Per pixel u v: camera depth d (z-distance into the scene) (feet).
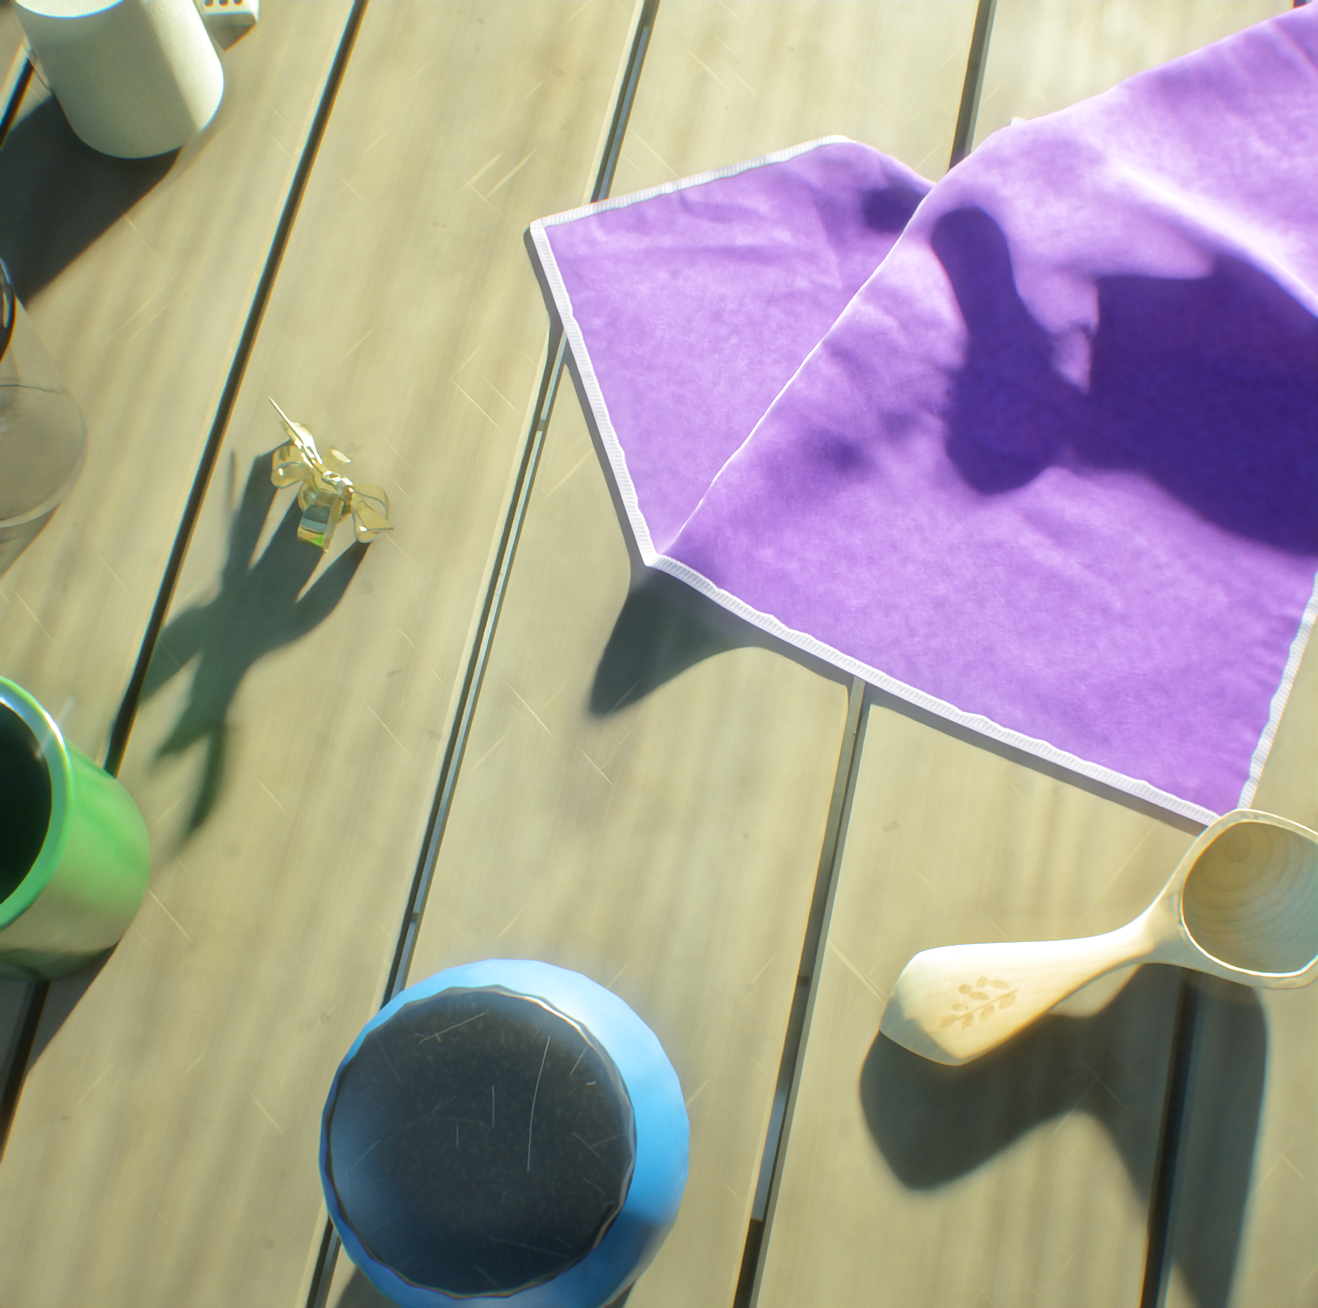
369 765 1.852
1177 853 1.828
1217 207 2.049
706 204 2.057
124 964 1.786
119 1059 1.757
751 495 1.901
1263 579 1.918
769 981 1.783
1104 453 1.963
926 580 1.917
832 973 1.790
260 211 2.065
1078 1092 1.753
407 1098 0.984
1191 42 2.143
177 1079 1.751
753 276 2.027
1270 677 1.883
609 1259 1.056
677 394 1.980
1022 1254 1.704
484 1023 0.998
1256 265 1.940
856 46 2.133
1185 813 1.837
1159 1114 1.746
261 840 1.827
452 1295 0.956
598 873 1.817
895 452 1.951
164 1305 1.683
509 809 1.837
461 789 1.844
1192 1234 1.709
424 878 4.250
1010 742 1.861
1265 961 1.742
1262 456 1.964
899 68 2.123
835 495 1.937
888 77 2.119
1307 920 1.744
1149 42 2.143
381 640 1.895
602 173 2.132
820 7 2.151
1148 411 1.977
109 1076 1.751
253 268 2.041
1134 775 1.850
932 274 1.988
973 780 1.852
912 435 1.956
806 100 2.108
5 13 2.153
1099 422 1.964
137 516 1.944
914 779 1.853
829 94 2.111
